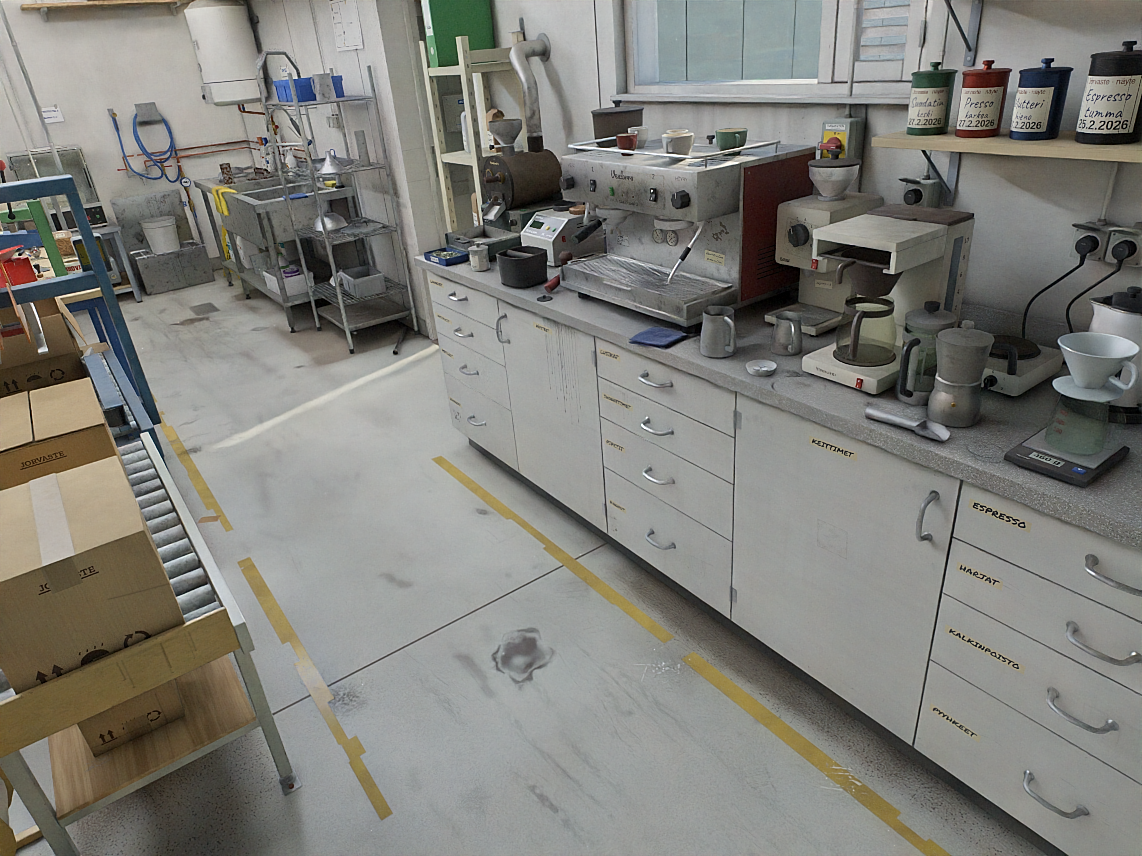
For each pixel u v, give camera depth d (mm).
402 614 2513
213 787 1963
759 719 2021
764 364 1823
